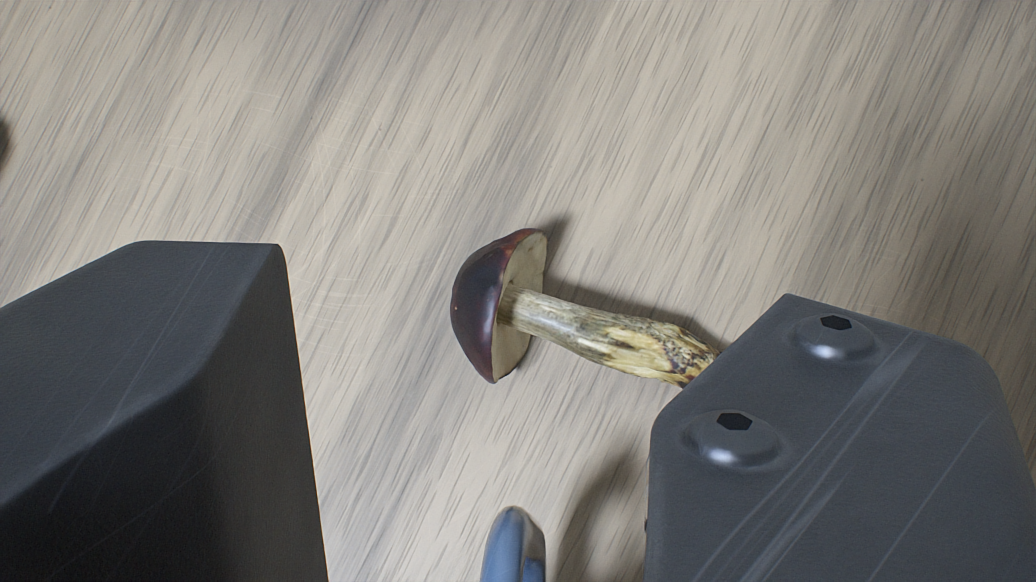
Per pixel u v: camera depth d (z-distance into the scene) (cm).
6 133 43.7
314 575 16.4
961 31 41.8
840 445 11.6
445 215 42.2
